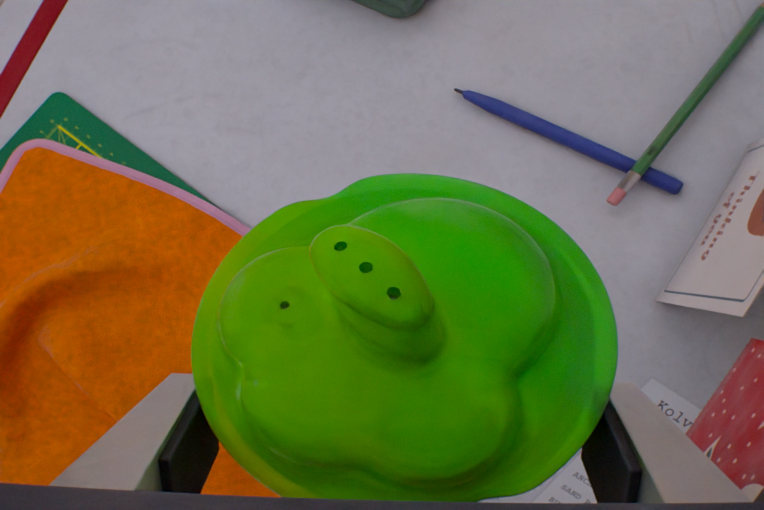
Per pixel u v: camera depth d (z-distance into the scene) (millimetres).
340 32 488
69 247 499
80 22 508
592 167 469
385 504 85
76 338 486
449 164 479
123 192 497
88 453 128
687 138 463
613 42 469
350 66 487
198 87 498
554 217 471
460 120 479
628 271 466
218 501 85
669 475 122
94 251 489
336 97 488
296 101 491
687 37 464
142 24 503
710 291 366
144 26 503
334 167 487
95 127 503
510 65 476
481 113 477
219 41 497
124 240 490
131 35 504
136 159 499
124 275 488
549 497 468
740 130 459
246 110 494
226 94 496
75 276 484
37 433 496
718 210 440
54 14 510
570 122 471
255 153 493
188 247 491
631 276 465
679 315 462
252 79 494
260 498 86
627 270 466
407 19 483
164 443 133
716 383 458
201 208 491
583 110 470
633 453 131
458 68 479
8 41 514
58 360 482
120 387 479
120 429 136
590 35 470
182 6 500
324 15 490
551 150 472
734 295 329
